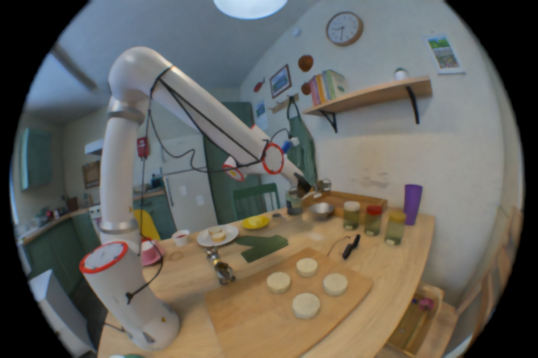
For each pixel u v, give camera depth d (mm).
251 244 555
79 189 1151
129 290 140
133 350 95
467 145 232
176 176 1556
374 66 537
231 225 761
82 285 613
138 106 235
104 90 911
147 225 1112
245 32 973
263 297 290
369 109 679
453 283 261
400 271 267
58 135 656
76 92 518
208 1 479
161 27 570
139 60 132
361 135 780
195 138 1604
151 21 444
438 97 301
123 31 358
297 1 572
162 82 172
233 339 182
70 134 892
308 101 1088
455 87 190
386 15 270
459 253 276
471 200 240
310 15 686
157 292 296
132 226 257
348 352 130
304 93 1067
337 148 970
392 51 397
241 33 980
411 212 437
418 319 224
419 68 320
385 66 481
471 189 240
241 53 1336
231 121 280
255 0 341
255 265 436
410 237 381
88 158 1218
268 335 191
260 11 397
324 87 749
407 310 295
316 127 1094
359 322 185
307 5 609
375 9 291
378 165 725
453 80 182
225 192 1969
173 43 846
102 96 985
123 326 113
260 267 424
